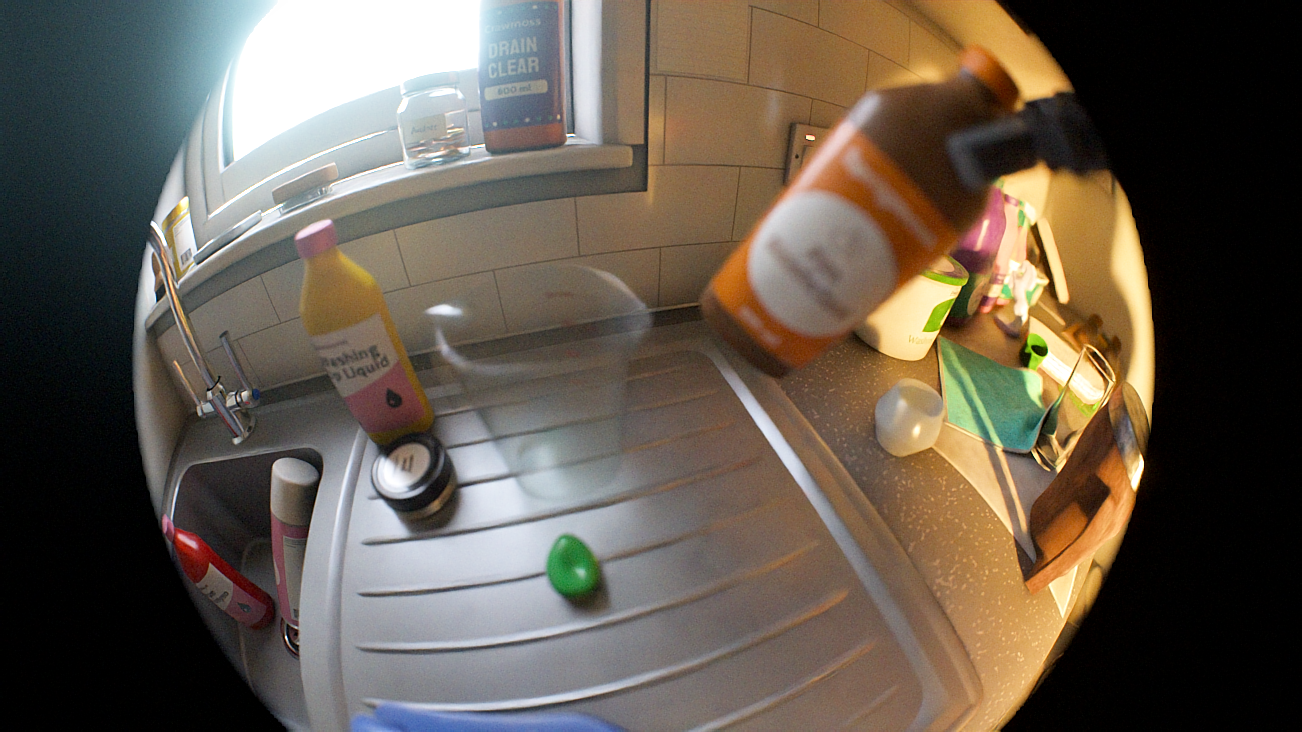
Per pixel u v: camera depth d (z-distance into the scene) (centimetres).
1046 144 5.2
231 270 23.9
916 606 17.7
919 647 15.2
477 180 29.7
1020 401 33.2
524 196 34.8
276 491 22.5
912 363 40.1
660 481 28.3
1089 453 12.8
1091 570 37.5
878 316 40.1
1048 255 57.7
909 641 15.9
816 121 37.1
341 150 36.4
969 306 45.2
